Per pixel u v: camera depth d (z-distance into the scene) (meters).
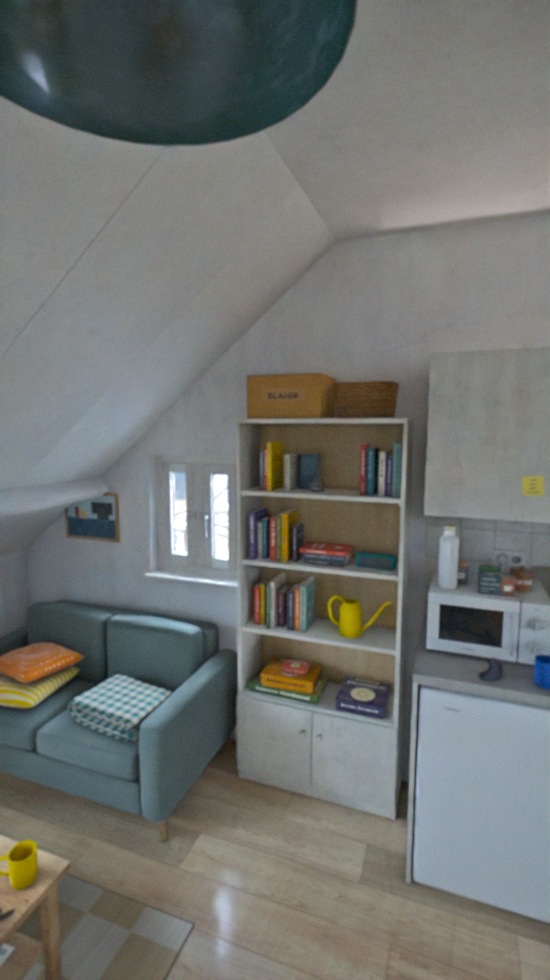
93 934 1.784
